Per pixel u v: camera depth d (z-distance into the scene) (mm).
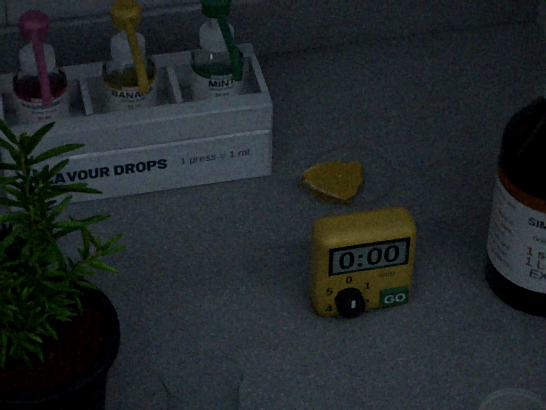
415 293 1205
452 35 1455
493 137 1345
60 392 990
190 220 1263
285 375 1141
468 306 1195
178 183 1285
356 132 1348
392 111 1370
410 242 1147
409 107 1374
